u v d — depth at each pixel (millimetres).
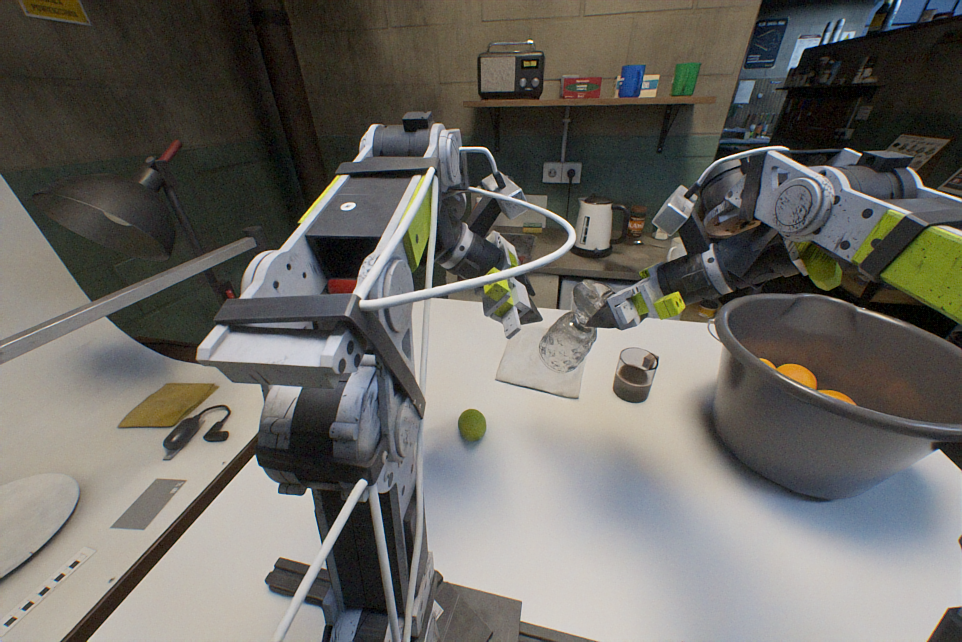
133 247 803
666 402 776
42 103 942
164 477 742
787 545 525
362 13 1474
